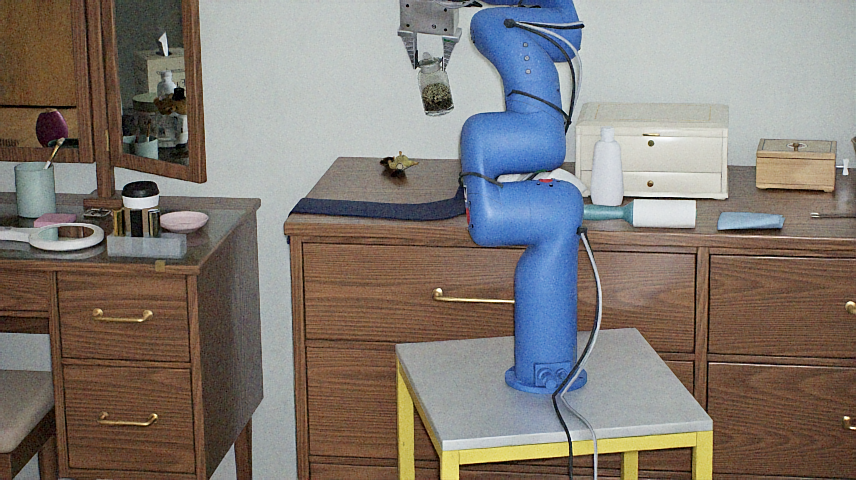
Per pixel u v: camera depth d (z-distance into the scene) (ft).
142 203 12.419
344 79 13.340
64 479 14.389
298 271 12.125
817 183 12.445
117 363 12.493
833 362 11.788
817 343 11.773
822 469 11.965
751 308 11.777
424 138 13.363
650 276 11.816
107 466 12.683
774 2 12.804
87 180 13.783
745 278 11.736
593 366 11.131
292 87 13.405
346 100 13.374
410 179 12.885
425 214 12.086
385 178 12.918
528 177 10.884
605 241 11.760
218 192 13.669
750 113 13.007
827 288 11.681
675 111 12.552
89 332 12.467
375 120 13.381
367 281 12.077
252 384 13.671
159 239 12.336
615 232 11.739
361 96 13.352
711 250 11.723
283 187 13.593
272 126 13.494
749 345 11.836
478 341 11.543
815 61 12.861
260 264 13.757
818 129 12.970
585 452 10.301
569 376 10.510
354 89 13.347
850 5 12.740
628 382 10.892
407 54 13.235
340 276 12.094
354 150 13.454
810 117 12.957
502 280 11.953
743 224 11.666
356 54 13.285
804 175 12.448
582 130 12.329
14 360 14.208
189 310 12.334
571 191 10.610
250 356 13.597
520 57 10.726
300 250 12.089
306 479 12.465
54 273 12.401
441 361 11.243
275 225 13.670
